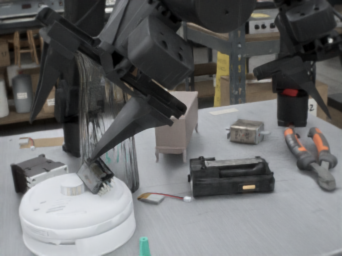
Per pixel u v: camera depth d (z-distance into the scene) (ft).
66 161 2.624
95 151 1.538
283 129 2.935
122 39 1.370
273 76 2.863
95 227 1.707
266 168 2.154
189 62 1.209
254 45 5.097
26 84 11.324
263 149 2.648
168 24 1.391
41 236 1.711
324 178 2.175
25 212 1.764
